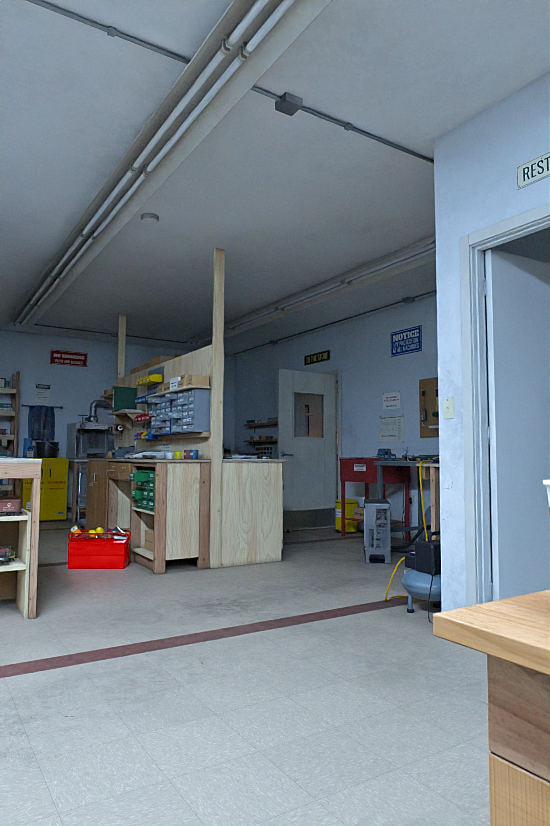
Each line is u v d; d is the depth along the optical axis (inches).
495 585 113.24
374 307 270.51
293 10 87.46
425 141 128.05
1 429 307.16
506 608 19.34
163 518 179.00
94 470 237.84
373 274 210.41
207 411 190.69
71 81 108.05
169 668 97.83
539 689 16.65
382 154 133.77
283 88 109.93
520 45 97.63
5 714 79.60
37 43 97.95
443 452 121.01
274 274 222.70
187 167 140.46
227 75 100.67
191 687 89.81
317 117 119.32
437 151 126.40
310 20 86.87
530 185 106.32
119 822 56.22
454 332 120.04
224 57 98.77
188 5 89.55
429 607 139.11
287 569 185.56
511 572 114.46
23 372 327.23
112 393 261.39
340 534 271.19
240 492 193.98
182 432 195.64
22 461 127.56
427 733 75.11
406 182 147.33
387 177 144.79
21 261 209.16
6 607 136.03
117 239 187.55
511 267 120.64
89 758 68.22
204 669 97.52
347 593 153.15
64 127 123.37
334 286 225.16
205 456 192.69
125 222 163.34
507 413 116.98
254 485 197.10
